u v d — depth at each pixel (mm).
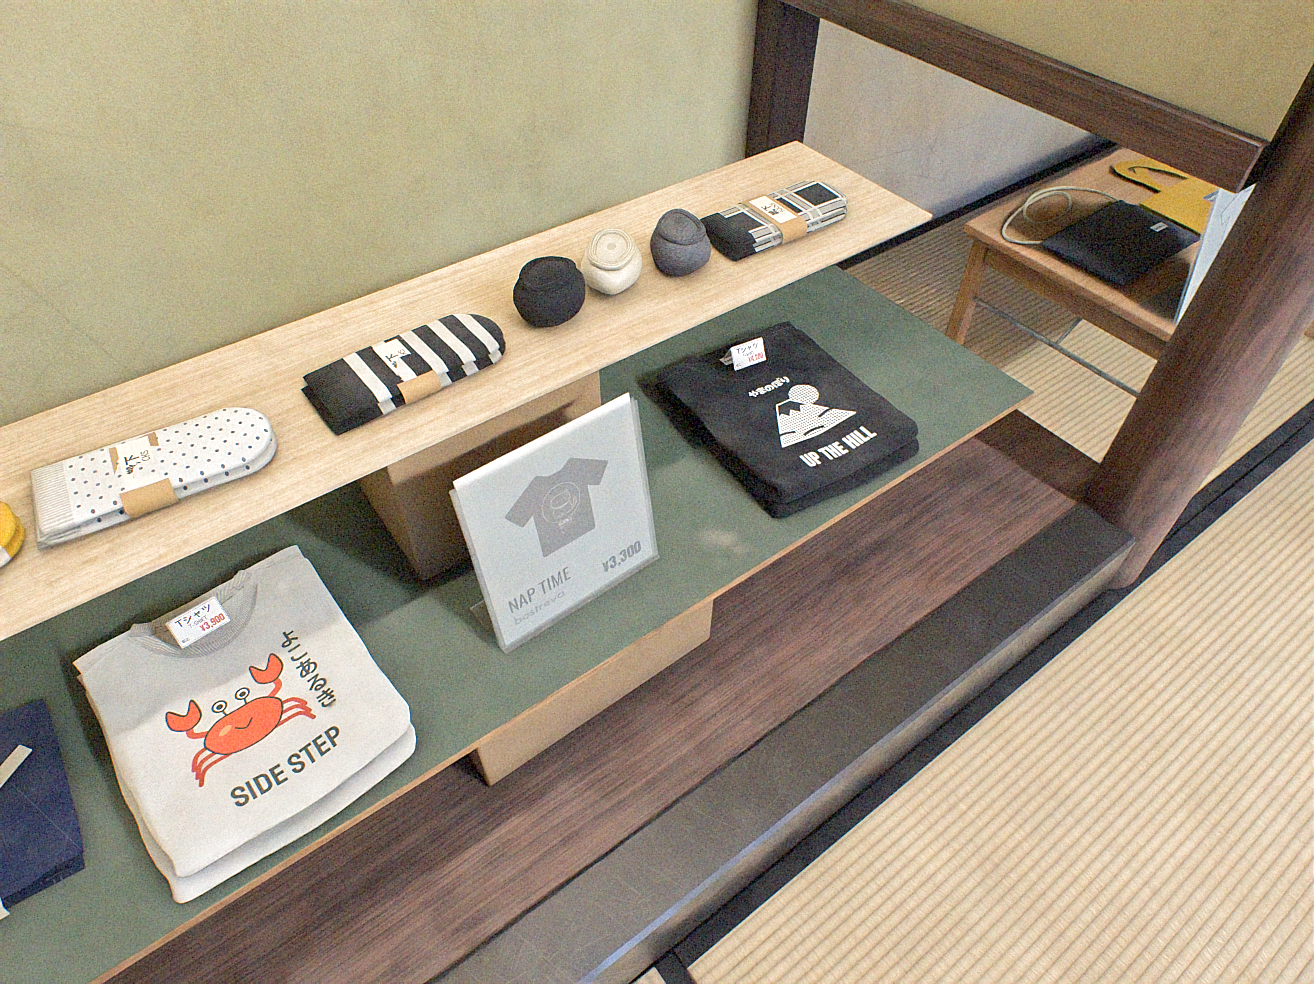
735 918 1071
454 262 1416
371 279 1342
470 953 917
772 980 1026
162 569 988
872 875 1109
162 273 1147
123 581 682
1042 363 1830
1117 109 1055
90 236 1069
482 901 954
